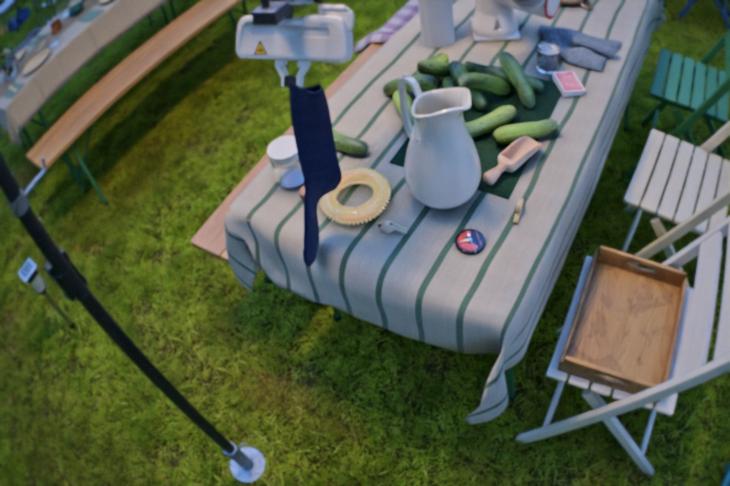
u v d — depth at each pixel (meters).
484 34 1.611
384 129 1.407
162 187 2.525
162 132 2.792
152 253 2.257
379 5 3.334
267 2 0.758
